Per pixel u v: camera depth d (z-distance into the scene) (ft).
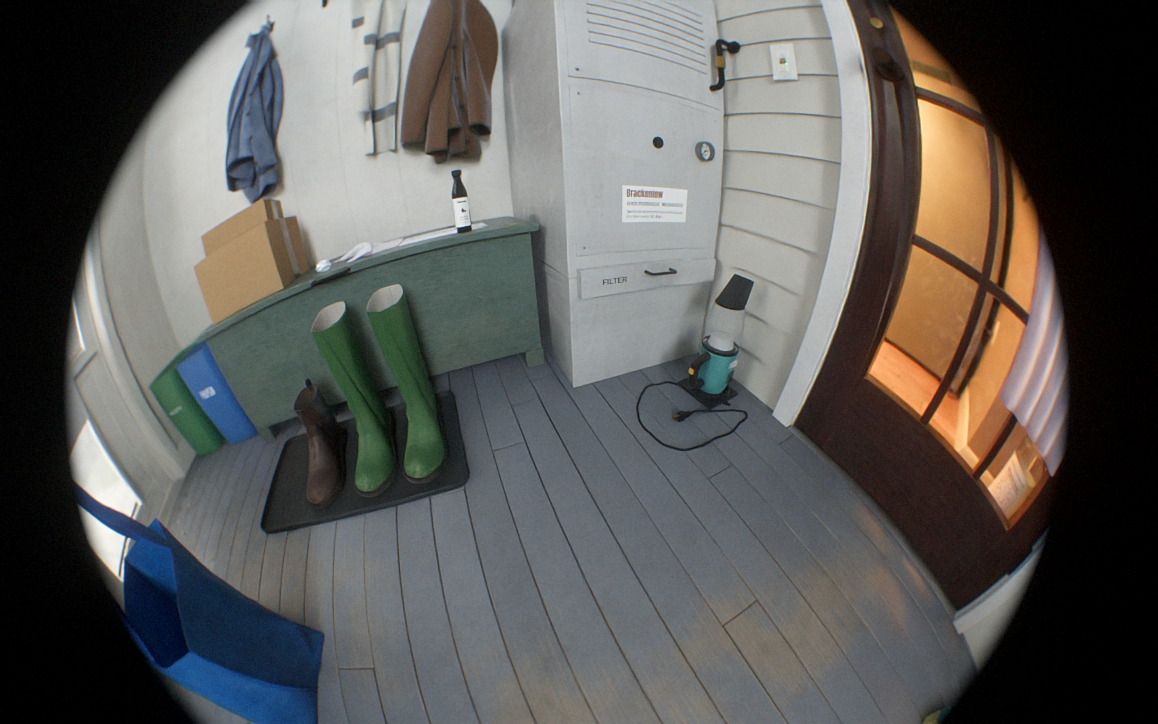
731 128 1.794
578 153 1.679
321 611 1.159
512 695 0.962
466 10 1.334
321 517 1.717
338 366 1.788
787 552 1.428
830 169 1.218
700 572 1.449
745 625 1.139
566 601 1.393
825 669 0.744
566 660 1.126
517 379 3.058
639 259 2.356
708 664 1.011
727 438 2.267
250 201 1.696
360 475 1.870
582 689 0.992
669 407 2.612
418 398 2.166
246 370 1.889
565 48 1.158
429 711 0.827
